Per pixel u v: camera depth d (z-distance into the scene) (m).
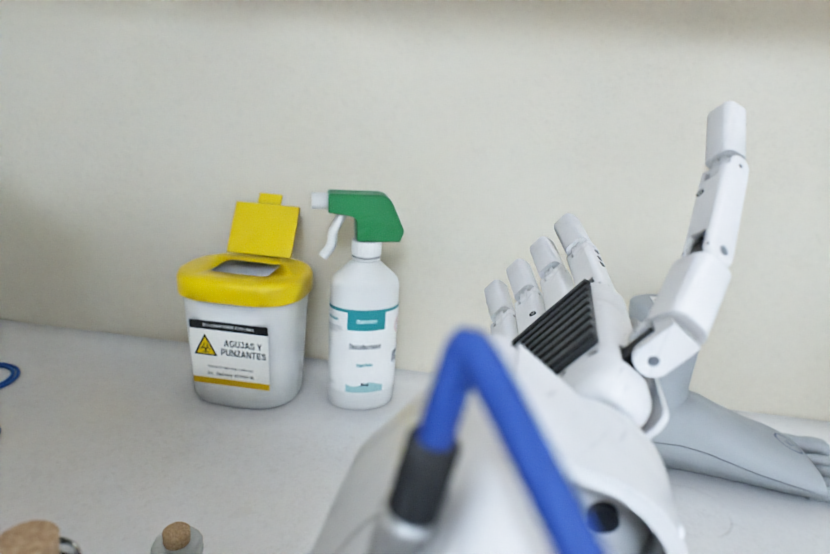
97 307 0.786
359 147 0.677
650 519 0.147
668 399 0.553
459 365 0.085
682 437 0.553
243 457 0.554
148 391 0.655
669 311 0.193
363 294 0.604
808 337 0.675
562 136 0.644
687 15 0.594
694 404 0.563
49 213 0.753
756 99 0.609
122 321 0.787
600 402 0.190
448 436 0.089
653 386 0.209
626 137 0.636
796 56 0.593
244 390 0.624
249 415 0.623
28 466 0.519
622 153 0.642
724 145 0.238
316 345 0.760
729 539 0.494
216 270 0.675
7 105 0.717
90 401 0.627
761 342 0.684
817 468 0.573
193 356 0.617
